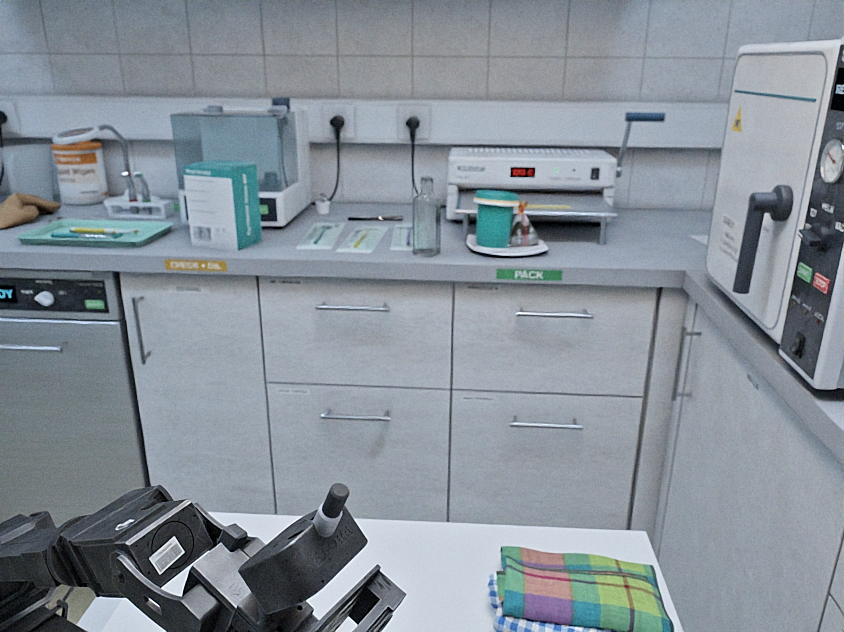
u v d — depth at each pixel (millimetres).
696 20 1747
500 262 1388
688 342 1374
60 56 1893
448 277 1390
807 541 874
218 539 383
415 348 1471
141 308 1486
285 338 1485
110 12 1844
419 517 1619
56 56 1894
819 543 845
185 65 1877
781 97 938
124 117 1890
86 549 409
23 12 1861
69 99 1885
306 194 1824
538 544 842
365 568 800
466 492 1585
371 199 1966
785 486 939
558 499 1573
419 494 1597
